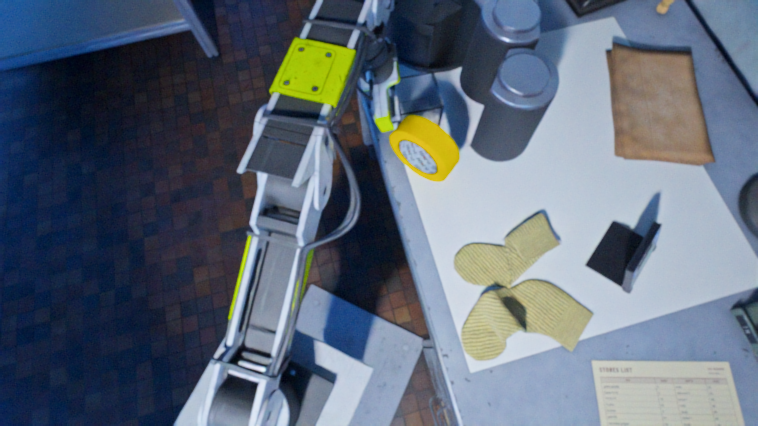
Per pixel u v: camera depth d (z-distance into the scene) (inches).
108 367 50.82
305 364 22.62
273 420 17.96
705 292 25.16
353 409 21.84
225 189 59.13
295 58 15.99
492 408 22.99
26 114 63.48
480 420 22.78
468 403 23.07
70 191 59.01
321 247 56.15
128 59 67.12
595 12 32.96
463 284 25.32
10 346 51.68
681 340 24.25
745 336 24.20
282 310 17.82
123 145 61.61
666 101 29.07
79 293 53.97
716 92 30.31
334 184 59.41
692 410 22.92
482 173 27.94
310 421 21.12
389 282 54.49
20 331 52.31
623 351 24.04
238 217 57.65
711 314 24.77
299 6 71.06
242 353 17.94
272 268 17.89
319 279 54.62
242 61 66.99
